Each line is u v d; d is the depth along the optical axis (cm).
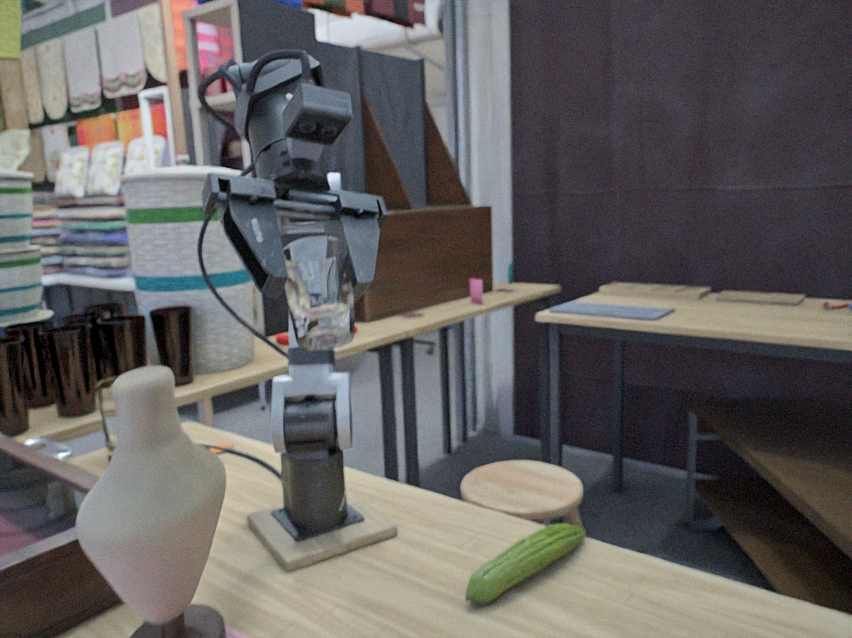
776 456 178.1
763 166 234.7
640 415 278.1
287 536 80.5
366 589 71.4
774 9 224.8
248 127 58.8
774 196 234.3
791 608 65.6
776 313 193.4
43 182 512.9
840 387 232.5
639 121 258.1
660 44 248.7
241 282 152.7
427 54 848.7
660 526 233.5
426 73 912.7
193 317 146.4
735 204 242.3
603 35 260.6
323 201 56.1
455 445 314.8
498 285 270.4
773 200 234.7
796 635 61.7
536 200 289.6
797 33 222.1
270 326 187.4
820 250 228.9
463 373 311.4
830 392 234.5
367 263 54.0
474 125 306.3
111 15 421.2
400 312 212.9
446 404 300.3
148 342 151.7
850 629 62.2
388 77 242.6
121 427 55.0
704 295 223.6
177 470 56.4
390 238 206.1
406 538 81.6
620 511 245.3
